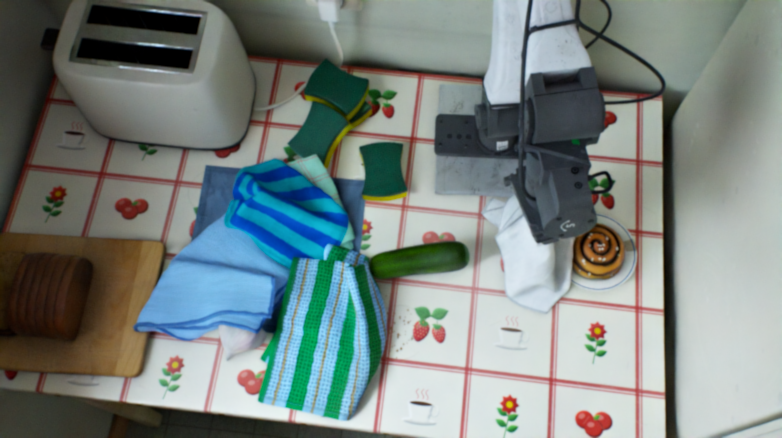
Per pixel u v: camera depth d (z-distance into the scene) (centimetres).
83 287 113.3
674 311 117.0
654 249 118.7
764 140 90.5
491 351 113.1
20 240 118.6
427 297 116.2
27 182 124.0
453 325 114.6
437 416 109.7
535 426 109.1
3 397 129.7
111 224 121.2
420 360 112.7
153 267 116.8
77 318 112.2
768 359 83.4
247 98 123.9
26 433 138.5
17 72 123.6
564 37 81.5
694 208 112.8
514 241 113.9
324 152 121.3
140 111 115.3
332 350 111.3
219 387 111.6
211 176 124.0
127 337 112.9
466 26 121.1
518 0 87.1
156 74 109.6
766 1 94.5
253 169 123.2
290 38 130.0
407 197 122.3
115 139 125.4
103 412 170.4
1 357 112.0
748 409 87.1
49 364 111.5
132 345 112.4
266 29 128.5
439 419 109.6
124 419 179.5
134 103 113.4
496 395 110.7
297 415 110.0
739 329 91.9
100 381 112.2
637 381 111.3
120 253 117.7
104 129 122.8
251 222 116.6
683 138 121.7
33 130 130.0
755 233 90.2
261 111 128.4
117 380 112.2
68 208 122.2
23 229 121.0
